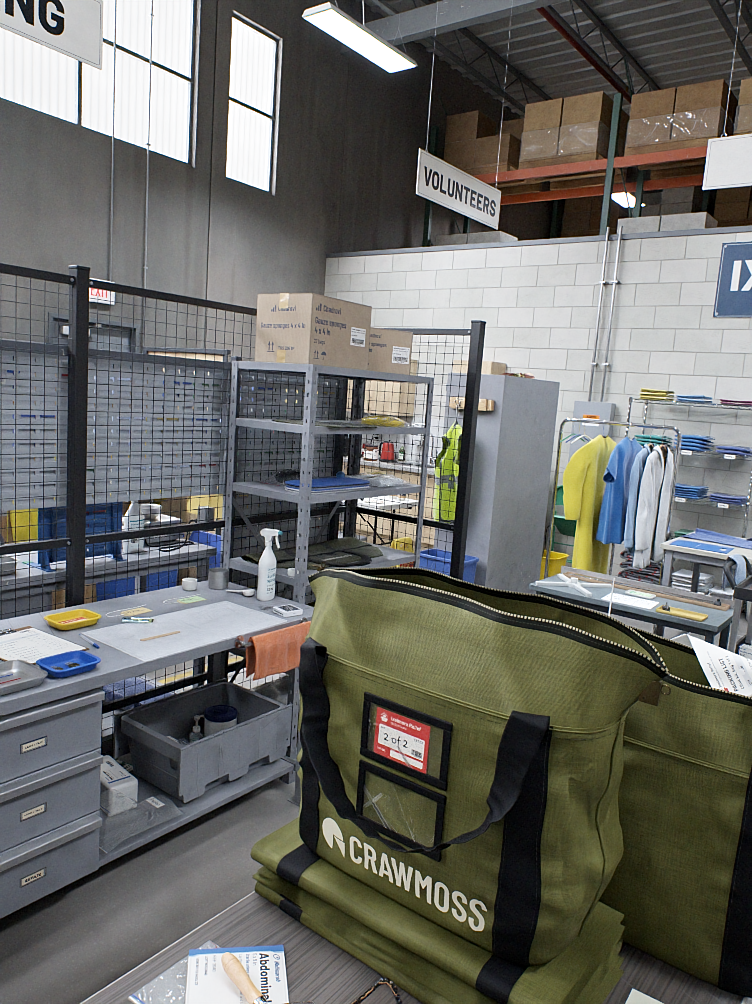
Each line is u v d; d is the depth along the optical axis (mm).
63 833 2161
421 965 1171
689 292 6713
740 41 8465
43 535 2716
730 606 4432
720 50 9604
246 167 8145
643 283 6950
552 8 8057
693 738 1216
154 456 3146
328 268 9157
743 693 1331
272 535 3028
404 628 1191
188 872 2590
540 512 5970
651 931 1265
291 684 3157
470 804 1101
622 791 1276
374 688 1189
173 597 3000
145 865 2611
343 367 3230
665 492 5196
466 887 1110
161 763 2755
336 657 1245
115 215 6905
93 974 2122
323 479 3376
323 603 1329
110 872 2561
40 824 2126
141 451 2988
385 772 1180
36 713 2030
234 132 7969
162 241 7333
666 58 9926
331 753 1248
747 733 1189
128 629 2582
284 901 1328
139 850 2691
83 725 2190
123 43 6852
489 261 7863
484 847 1097
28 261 6342
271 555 3042
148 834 2519
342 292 9055
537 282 7563
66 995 2044
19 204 6217
